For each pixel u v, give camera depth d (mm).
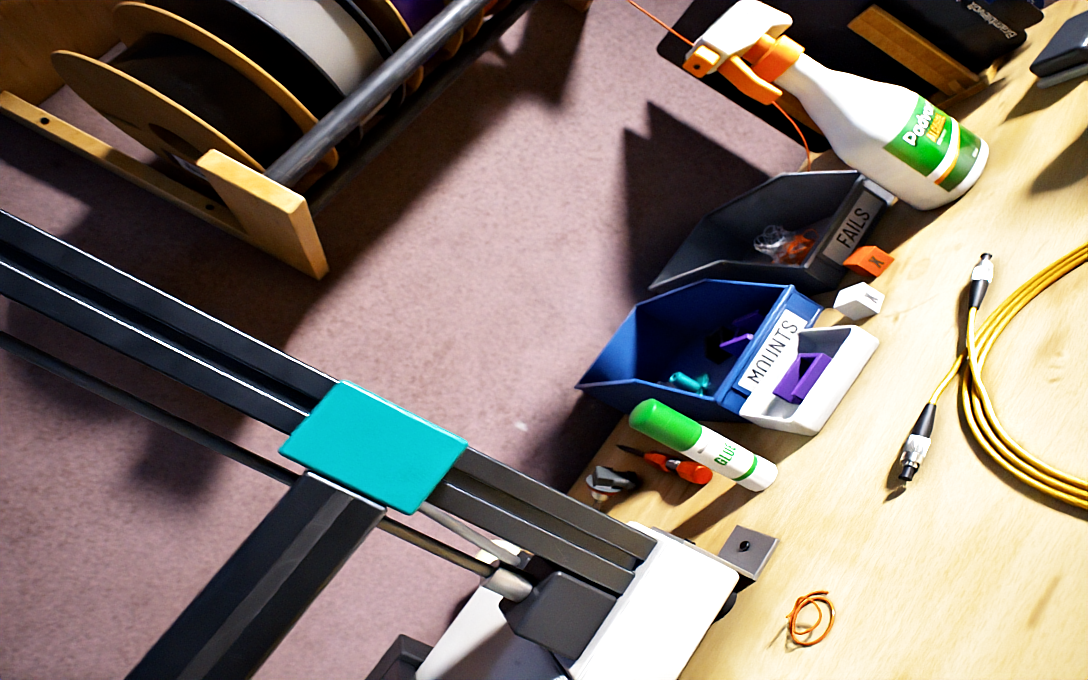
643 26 748
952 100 513
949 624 215
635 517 464
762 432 405
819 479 327
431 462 253
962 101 507
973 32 467
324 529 238
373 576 576
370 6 456
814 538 299
